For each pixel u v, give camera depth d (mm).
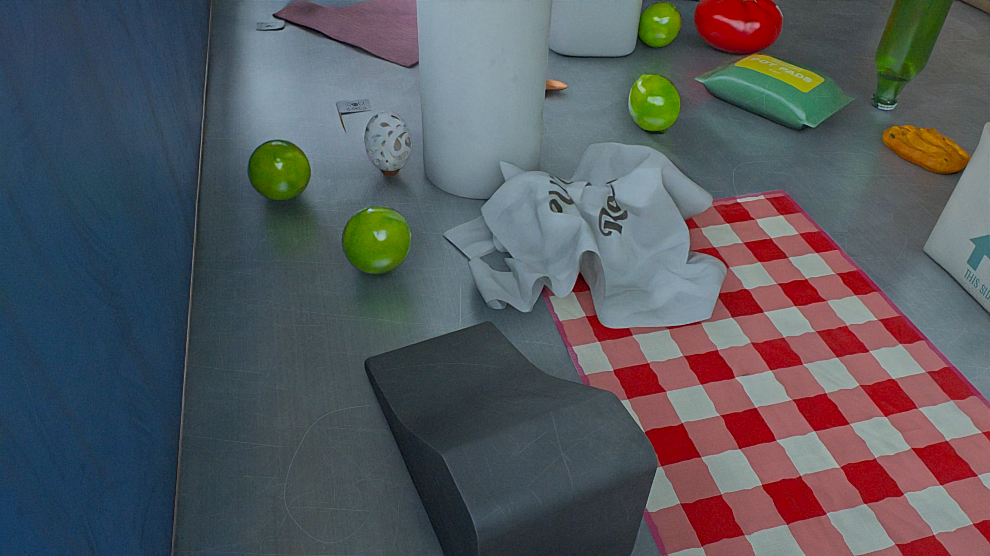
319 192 685
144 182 475
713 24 908
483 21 572
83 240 342
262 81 848
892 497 456
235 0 1029
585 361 534
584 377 522
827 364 540
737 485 459
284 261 608
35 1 327
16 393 251
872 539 434
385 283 592
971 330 573
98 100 400
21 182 282
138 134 479
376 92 837
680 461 471
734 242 647
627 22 894
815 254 638
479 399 444
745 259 629
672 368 532
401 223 569
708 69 911
